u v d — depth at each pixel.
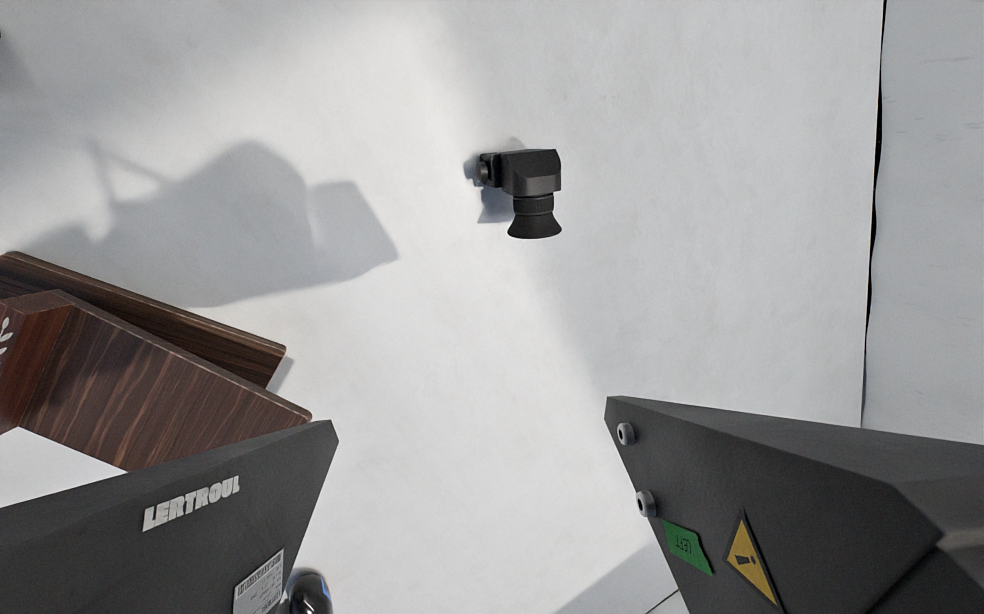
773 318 0.459
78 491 0.060
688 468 0.077
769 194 0.383
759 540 0.058
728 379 0.475
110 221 0.221
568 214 0.317
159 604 0.057
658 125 0.314
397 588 0.417
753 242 0.400
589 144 0.300
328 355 0.294
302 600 0.340
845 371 0.563
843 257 0.460
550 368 0.372
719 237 0.382
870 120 0.391
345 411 0.316
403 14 0.230
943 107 0.351
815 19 0.326
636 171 0.323
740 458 0.061
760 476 0.056
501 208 0.296
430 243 0.288
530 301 0.336
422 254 0.289
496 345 0.342
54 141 0.201
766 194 0.381
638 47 0.285
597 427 0.427
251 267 0.254
